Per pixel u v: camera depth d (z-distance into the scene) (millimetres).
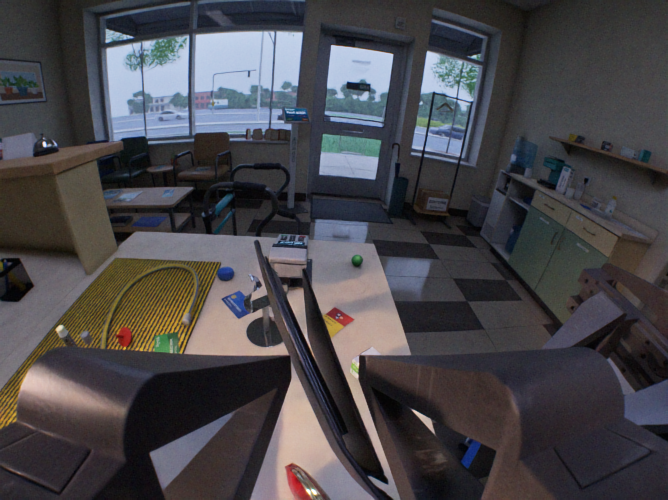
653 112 1076
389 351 529
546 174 2281
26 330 386
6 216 570
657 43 921
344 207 3291
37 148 494
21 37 1386
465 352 1462
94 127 2540
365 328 582
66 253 663
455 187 3348
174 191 2166
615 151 1444
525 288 2116
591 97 1581
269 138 3028
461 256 2528
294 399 415
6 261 446
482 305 1873
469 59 2661
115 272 621
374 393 74
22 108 1663
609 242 1225
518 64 2452
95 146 594
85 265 575
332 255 836
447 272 2239
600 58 1394
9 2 1136
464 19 2264
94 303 507
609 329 98
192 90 2733
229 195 1475
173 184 3090
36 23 1478
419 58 2488
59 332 335
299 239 743
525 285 2120
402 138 2997
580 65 1612
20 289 465
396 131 3173
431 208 3051
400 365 55
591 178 1712
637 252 1226
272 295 93
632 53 1115
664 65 921
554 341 104
